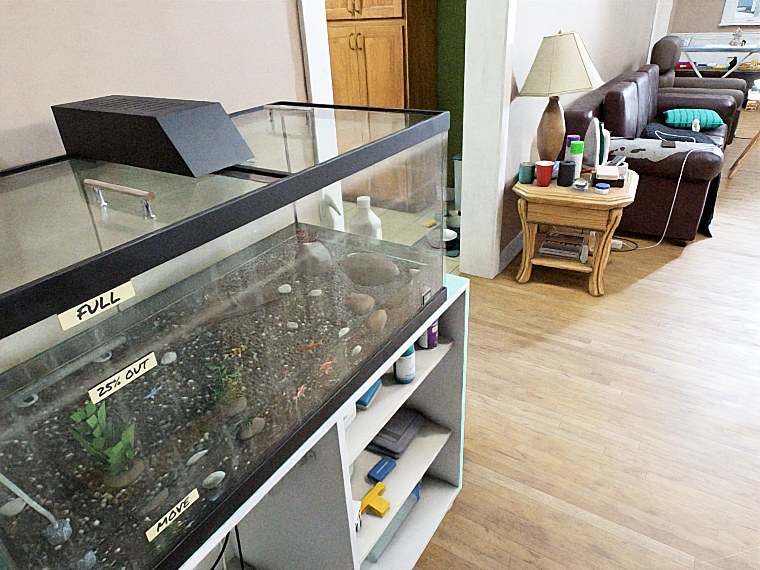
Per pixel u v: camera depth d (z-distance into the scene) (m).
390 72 3.577
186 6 1.065
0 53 0.817
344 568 1.153
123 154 0.780
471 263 3.098
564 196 2.617
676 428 1.961
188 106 0.762
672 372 2.246
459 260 3.309
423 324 1.149
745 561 1.499
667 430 1.955
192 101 0.802
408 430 1.525
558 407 2.093
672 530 1.596
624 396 2.130
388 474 1.427
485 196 2.861
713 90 4.738
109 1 0.937
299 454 0.845
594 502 1.697
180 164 0.714
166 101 0.816
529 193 2.692
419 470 1.437
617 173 2.623
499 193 2.838
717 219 3.668
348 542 1.092
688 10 7.204
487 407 2.115
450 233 3.557
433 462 1.679
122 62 0.981
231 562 1.478
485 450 1.915
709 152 2.990
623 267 3.111
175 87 1.084
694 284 2.892
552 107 2.673
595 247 2.746
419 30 3.529
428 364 1.319
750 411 2.019
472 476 1.815
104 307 0.507
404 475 1.424
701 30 7.219
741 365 2.263
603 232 2.643
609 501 1.698
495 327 2.621
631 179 2.751
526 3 2.603
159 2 1.015
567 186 2.698
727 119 4.433
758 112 6.553
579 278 3.021
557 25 3.087
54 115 0.842
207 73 1.142
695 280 2.931
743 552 1.523
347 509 1.038
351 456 1.065
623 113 3.388
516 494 1.740
